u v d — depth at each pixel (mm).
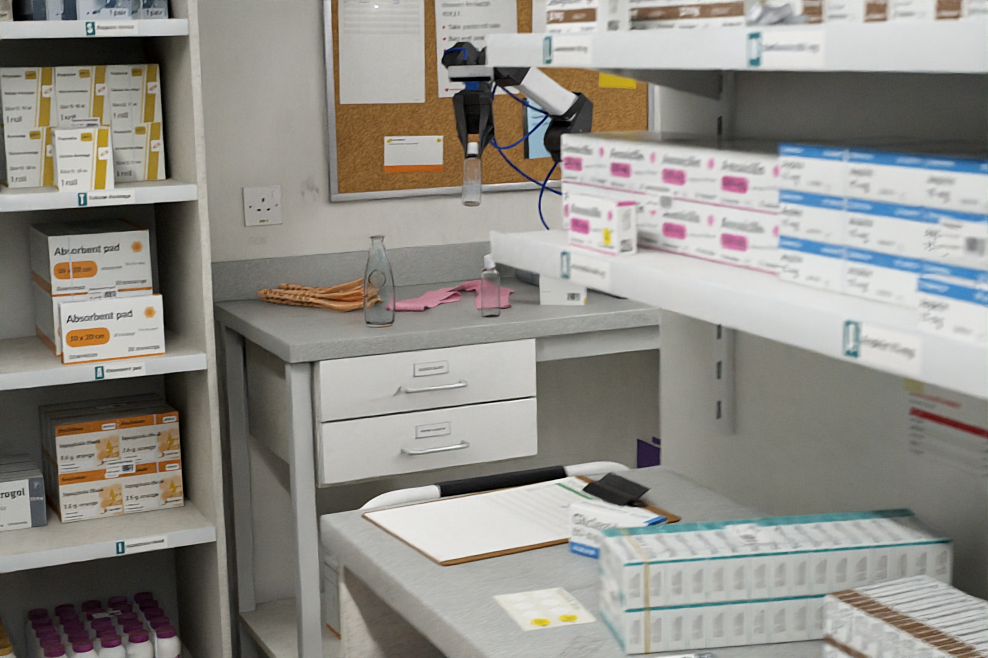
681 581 1470
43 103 3151
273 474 3713
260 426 3510
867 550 1494
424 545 1798
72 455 3274
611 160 1869
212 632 3351
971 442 1557
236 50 3527
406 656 1998
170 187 3091
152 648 3348
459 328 3193
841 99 1700
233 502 3610
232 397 3571
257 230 3609
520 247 1896
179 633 3664
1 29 2918
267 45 3554
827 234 1470
